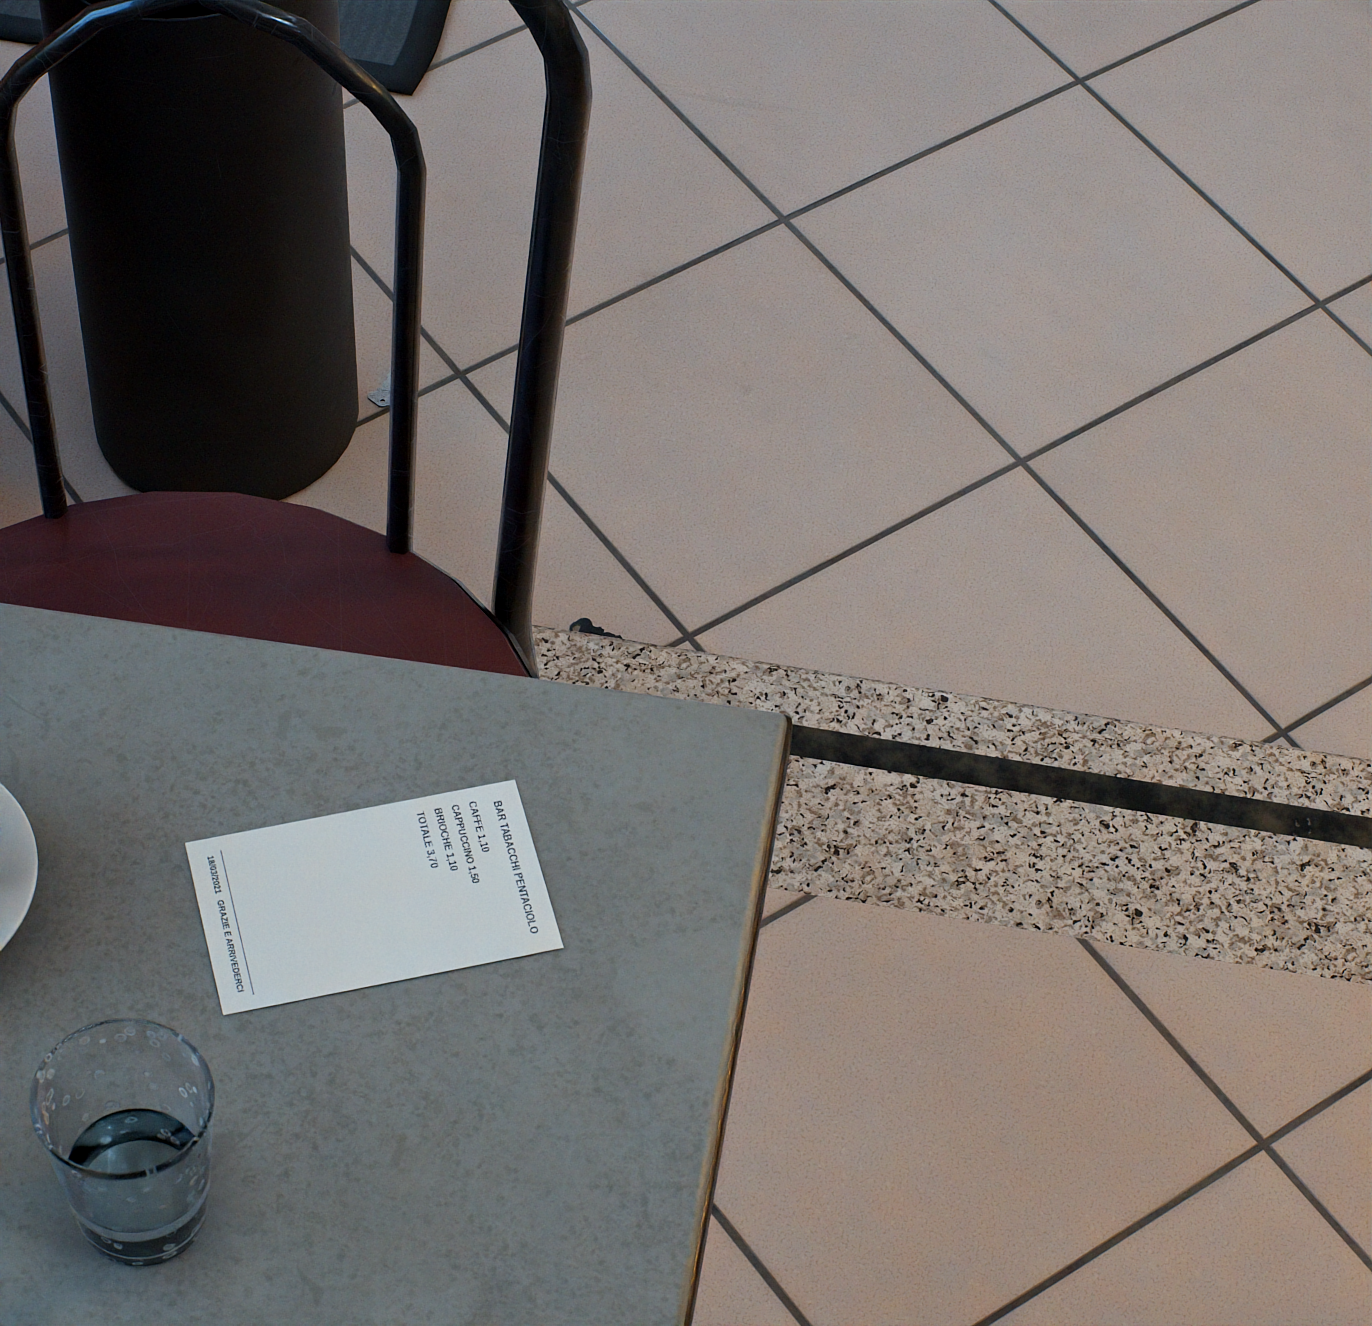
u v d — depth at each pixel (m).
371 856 1.377
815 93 2.932
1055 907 2.272
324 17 2.346
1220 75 2.963
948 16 2.996
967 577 2.619
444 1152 1.298
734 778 1.405
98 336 2.539
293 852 1.377
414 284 1.713
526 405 1.736
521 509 1.783
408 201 1.677
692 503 2.656
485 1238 1.277
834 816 2.311
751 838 1.388
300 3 2.305
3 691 1.422
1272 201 2.871
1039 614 2.600
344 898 1.365
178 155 2.352
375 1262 1.269
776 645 2.576
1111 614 2.601
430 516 2.641
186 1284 1.261
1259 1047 2.211
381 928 1.357
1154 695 2.557
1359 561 2.639
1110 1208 2.138
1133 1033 2.215
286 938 1.353
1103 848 2.301
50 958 1.345
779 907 2.267
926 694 2.374
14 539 1.838
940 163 2.885
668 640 2.576
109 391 2.579
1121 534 2.649
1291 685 2.566
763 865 1.386
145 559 1.829
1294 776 2.340
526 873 1.374
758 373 2.737
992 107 2.928
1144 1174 2.153
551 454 2.681
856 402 2.722
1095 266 2.819
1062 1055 2.204
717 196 2.854
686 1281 1.269
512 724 1.419
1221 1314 2.095
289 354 2.533
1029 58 2.967
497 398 2.715
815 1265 2.110
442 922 1.359
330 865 1.374
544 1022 1.334
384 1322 1.255
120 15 1.620
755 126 2.906
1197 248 2.835
